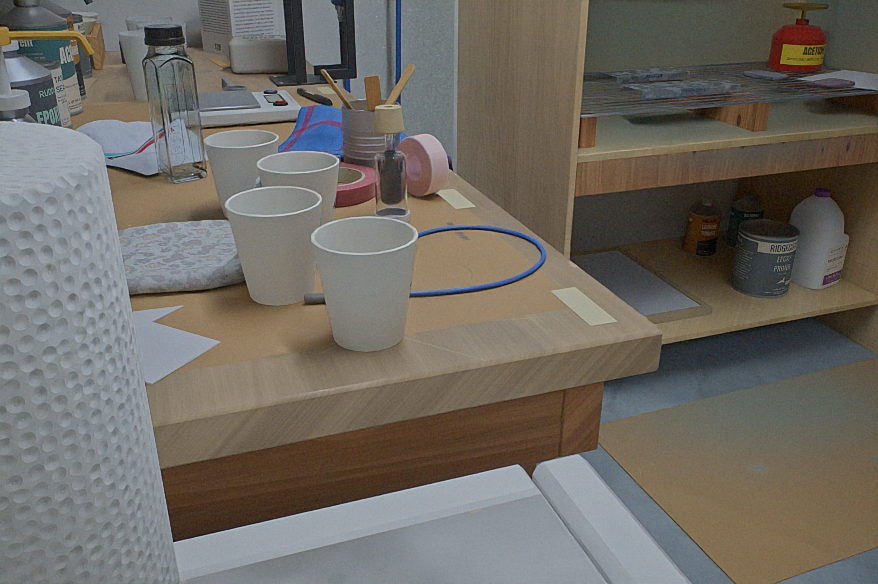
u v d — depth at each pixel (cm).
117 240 26.7
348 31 156.7
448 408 57.4
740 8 241.6
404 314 59.0
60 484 24.5
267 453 57.3
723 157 191.8
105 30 200.5
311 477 59.4
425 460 62.4
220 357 57.5
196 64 179.6
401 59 228.9
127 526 27.5
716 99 195.1
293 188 67.7
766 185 275.1
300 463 58.6
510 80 201.6
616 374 61.6
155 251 73.8
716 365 234.8
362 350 58.4
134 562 28.2
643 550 48.2
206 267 69.7
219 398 52.6
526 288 68.6
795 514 174.7
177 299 66.5
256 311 64.4
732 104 191.0
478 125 226.0
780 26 249.1
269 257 62.9
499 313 64.1
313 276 66.7
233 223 62.8
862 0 228.1
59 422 24.0
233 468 56.8
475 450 63.8
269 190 67.7
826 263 237.4
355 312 56.6
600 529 49.8
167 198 91.1
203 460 52.5
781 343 247.3
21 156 24.8
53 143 26.3
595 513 51.2
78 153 25.2
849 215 243.1
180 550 48.1
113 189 94.2
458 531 49.7
